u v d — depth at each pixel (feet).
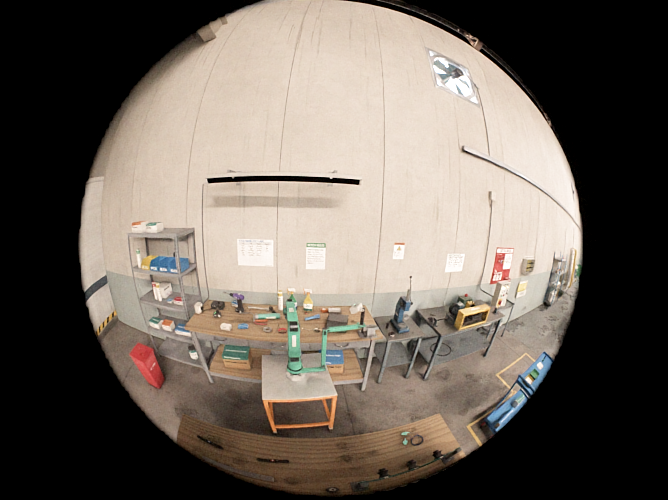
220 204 7.319
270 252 7.897
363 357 9.372
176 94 5.848
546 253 10.480
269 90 6.627
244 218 7.543
